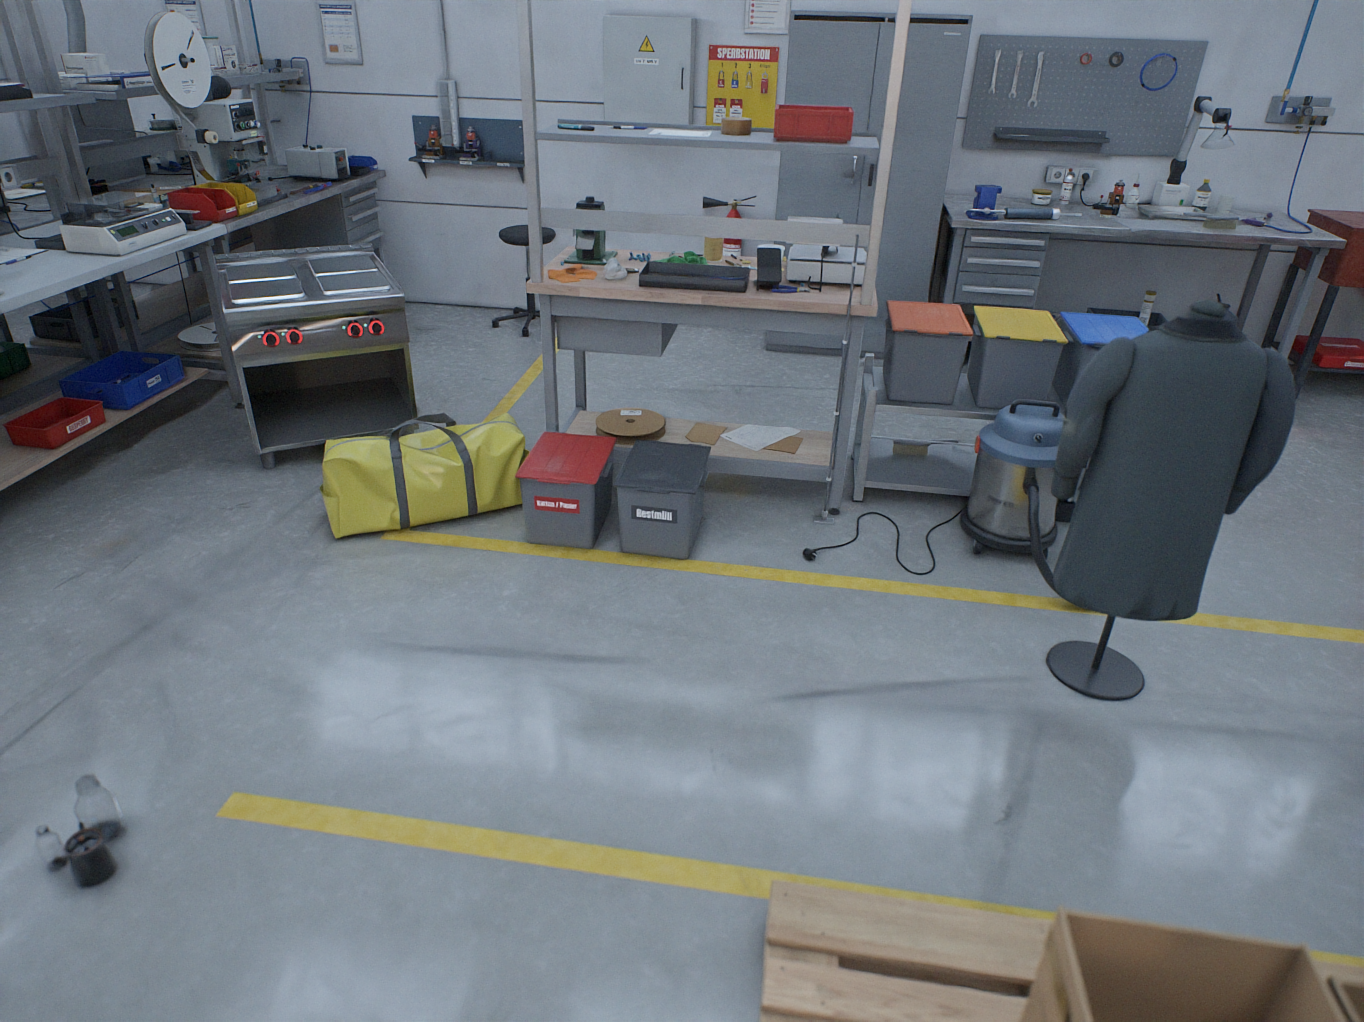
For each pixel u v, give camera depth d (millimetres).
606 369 5103
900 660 2861
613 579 3228
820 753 2493
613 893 2083
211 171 4457
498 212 5770
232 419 4375
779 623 3019
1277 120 4857
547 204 5697
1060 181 5127
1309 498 3912
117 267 3513
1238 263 5232
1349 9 4588
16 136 5964
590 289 3354
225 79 4473
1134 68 4840
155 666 2750
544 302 3438
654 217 3219
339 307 3654
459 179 5709
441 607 3054
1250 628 3057
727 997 1870
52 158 4008
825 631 2986
